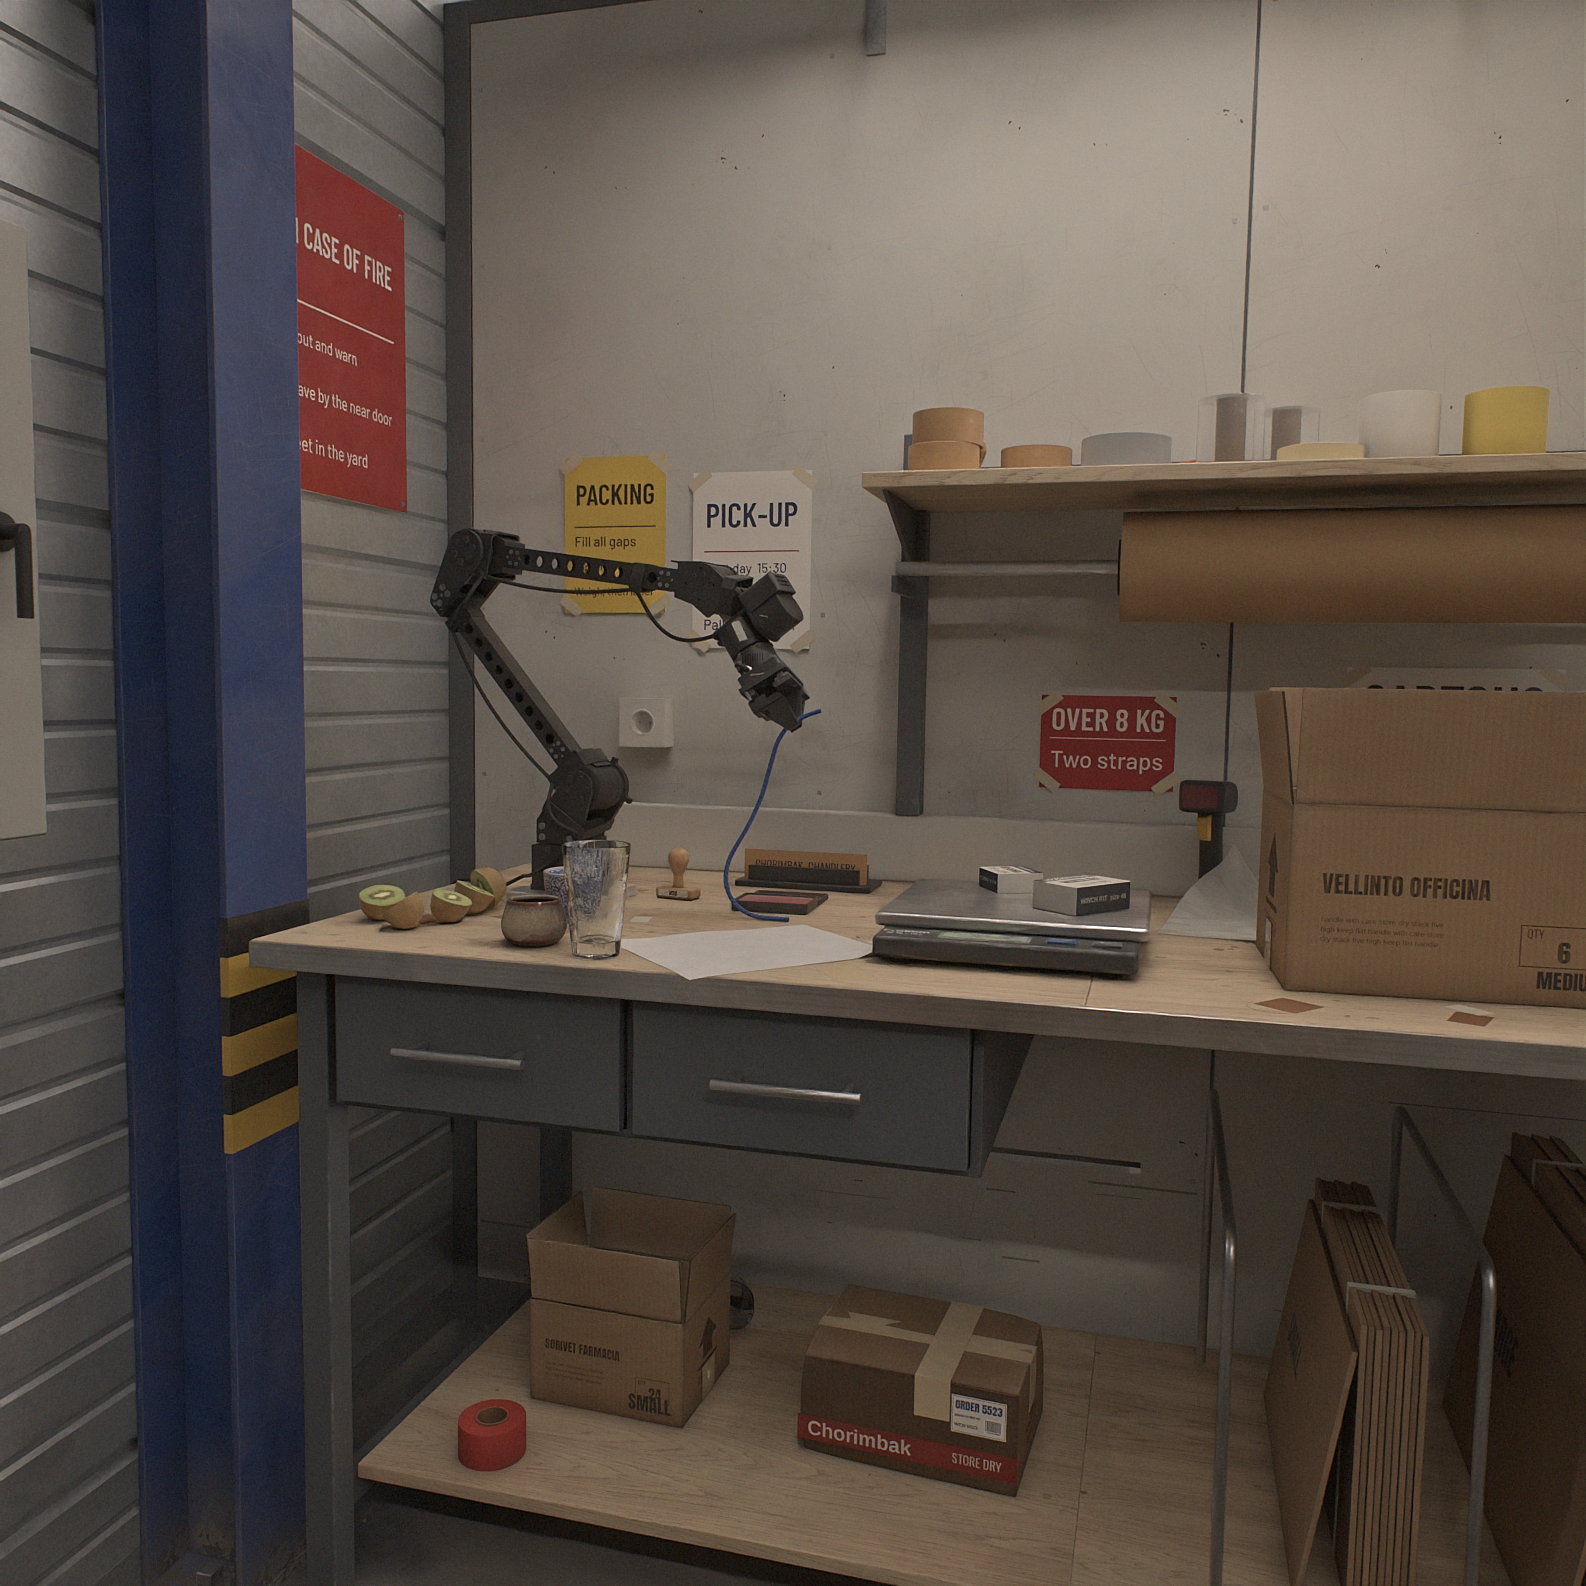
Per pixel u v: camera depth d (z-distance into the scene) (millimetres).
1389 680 1986
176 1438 1789
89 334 1588
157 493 1689
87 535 1597
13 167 1476
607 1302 1860
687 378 2246
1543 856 1356
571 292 2290
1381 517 1754
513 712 2385
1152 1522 1653
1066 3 2035
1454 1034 1255
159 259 1667
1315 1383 1623
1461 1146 2015
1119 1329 2179
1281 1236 2097
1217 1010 1332
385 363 2173
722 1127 1487
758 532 2231
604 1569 1817
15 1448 1547
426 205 2284
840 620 2209
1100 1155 2164
